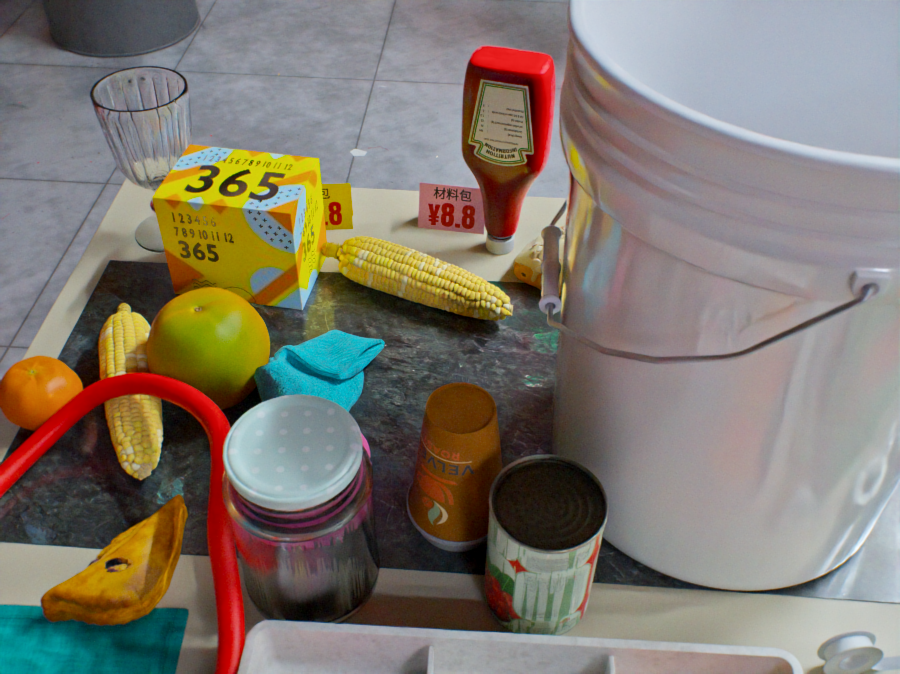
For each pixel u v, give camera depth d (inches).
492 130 34.24
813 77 27.28
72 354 33.77
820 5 26.03
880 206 17.31
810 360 20.29
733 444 22.64
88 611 25.55
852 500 24.31
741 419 22.00
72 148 99.38
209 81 110.28
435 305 35.06
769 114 28.30
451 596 26.84
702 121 17.59
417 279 34.81
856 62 26.53
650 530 26.22
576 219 23.20
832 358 20.18
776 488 23.43
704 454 23.24
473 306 34.38
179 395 28.08
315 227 35.95
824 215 17.66
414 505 27.52
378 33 119.90
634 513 26.21
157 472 29.92
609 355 23.58
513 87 32.89
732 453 22.86
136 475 28.84
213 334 29.44
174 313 30.01
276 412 23.68
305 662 25.09
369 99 107.64
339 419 23.51
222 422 26.82
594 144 20.72
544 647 24.20
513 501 24.11
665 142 18.62
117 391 29.46
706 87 27.74
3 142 100.09
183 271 35.39
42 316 80.11
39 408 29.86
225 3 125.89
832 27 26.28
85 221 90.03
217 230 33.76
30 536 28.11
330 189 38.62
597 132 20.40
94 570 25.67
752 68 27.46
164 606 26.51
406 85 110.12
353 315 35.47
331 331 34.00
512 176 35.34
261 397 30.36
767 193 17.70
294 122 103.76
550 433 31.30
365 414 31.83
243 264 34.63
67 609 25.79
